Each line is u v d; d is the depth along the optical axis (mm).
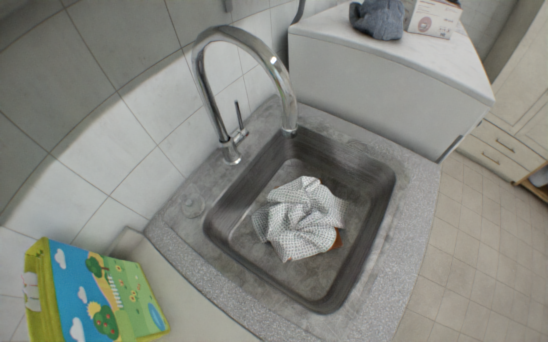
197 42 234
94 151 260
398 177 486
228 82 477
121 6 187
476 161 1545
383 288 348
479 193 1372
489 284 961
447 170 1520
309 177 637
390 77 432
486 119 1206
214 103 367
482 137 1316
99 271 244
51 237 221
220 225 529
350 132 578
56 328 112
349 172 624
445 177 1482
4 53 88
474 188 1403
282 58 625
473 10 962
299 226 546
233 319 332
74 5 134
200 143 498
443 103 391
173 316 326
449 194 1392
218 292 358
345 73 499
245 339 307
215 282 369
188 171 504
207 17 323
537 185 1194
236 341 305
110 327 189
